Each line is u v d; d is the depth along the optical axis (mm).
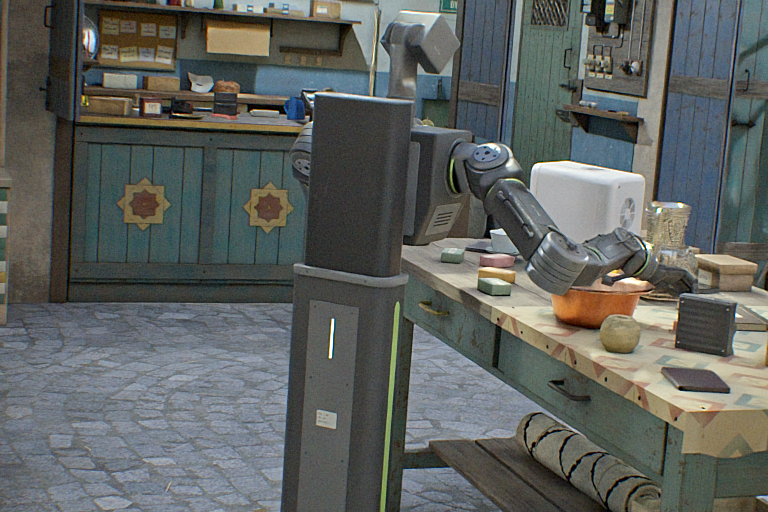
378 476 2904
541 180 3655
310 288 2892
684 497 2520
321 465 2926
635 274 2990
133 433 4674
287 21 8916
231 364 5671
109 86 8414
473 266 3688
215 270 6751
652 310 3277
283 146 6760
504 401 5448
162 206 6615
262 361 5758
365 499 2898
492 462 3988
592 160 8195
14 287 6474
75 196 6458
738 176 7419
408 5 9178
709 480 2532
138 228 6599
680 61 7317
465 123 6934
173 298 6738
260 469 4414
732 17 6896
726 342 2840
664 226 3388
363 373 2859
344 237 2860
